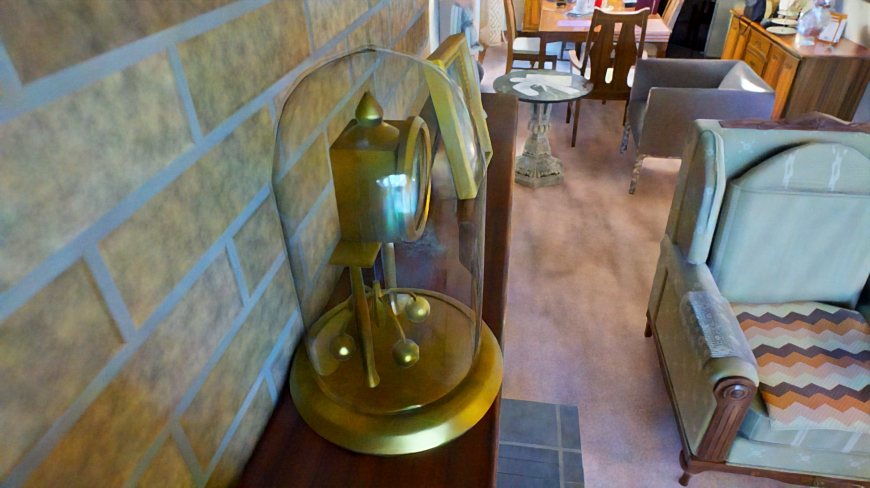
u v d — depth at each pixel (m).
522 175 3.667
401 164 0.342
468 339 0.490
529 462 1.590
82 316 0.250
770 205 1.765
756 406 1.590
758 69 4.237
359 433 0.418
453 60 0.740
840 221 1.751
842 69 3.571
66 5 0.230
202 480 0.362
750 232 1.815
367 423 0.420
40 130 0.221
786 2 4.797
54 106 0.227
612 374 2.247
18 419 0.220
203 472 0.362
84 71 0.242
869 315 1.848
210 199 0.350
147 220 0.290
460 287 0.595
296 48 0.468
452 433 0.426
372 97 0.355
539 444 1.640
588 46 3.784
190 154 0.325
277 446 0.431
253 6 0.389
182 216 0.321
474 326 0.512
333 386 0.448
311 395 0.446
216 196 0.356
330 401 0.438
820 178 1.728
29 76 0.215
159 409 0.311
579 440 1.647
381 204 0.370
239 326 0.399
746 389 1.494
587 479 1.855
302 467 0.415
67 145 0.235
